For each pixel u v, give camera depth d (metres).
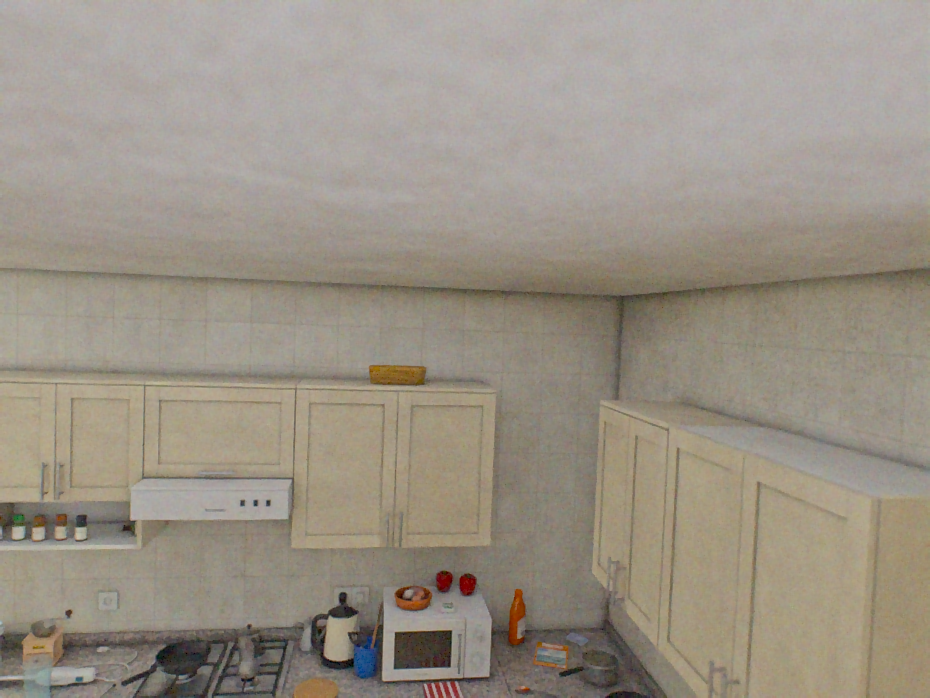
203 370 2.941
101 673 2.685
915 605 1.174
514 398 3.150
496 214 0.940
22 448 2.546
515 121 0.505
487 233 1.143
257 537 3.007
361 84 0.438
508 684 2.719
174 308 2.912
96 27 0.364
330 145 0.596
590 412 3.207
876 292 1.581
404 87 0.440
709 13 0.322
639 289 2.600
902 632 1.172
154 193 0.875
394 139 0.568
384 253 1.559
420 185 0.758
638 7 0.318
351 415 2.720
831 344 1.730
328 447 2.713
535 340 3.152
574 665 2.892
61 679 2.575
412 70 0.410
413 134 0.551
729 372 2.221
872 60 0.369
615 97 0.444
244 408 2.658
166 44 0.384
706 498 1.728
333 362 3.021
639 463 2.165
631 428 2.221
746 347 2.124
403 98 0.462
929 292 1.429
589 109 0.471
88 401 2.572
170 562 2.957
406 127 0.532
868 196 0.725
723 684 1.529
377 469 2.745
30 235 1.458
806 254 1.267
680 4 0.314
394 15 0.337
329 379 2.952
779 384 1.946
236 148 0.620
